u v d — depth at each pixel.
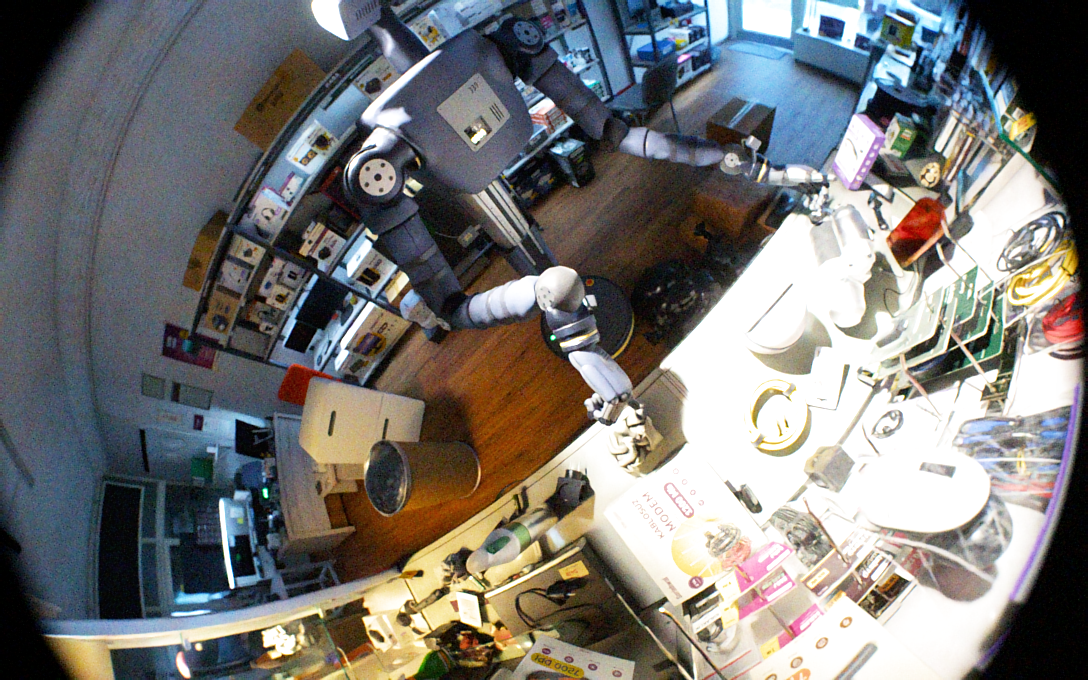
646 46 1.590
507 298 0.415
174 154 0.585
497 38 0.308
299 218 1.484
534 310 0.397
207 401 1.683
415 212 0.442
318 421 1.321
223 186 0.958
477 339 2.054
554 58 0.375
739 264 1.042
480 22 0.911
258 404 2.187
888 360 0.180
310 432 1.349
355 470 2.093
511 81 0.394
